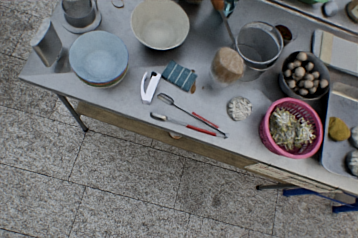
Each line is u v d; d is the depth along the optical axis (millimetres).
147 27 882
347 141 906
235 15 970
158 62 869
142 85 799
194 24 931
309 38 998
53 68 806
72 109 1145
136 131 1294
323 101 934
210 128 838
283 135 818
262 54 925
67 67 814
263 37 875
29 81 785
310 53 888
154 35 879
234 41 759
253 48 941
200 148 1324
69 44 835
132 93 826
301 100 920
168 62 875
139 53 866
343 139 878
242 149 837
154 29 885
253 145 847
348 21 778
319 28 1019
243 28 837
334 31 1027
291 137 823
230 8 972
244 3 991
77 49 743
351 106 947
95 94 806
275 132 820
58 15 855
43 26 707
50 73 800
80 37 737
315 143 813
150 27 885
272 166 856
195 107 849
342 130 872
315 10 768
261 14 991
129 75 840
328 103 876
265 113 884
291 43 978
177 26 877
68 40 838
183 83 838
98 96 806
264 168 889
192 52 900
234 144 837
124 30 880
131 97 822
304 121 900
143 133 1297
